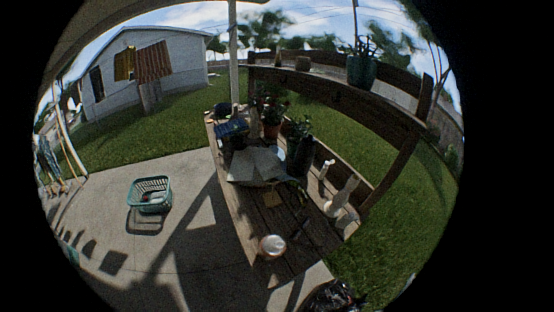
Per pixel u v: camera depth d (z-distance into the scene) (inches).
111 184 53.16
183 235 39.49
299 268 10.22
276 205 18.29
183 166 71.96
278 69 23.55
